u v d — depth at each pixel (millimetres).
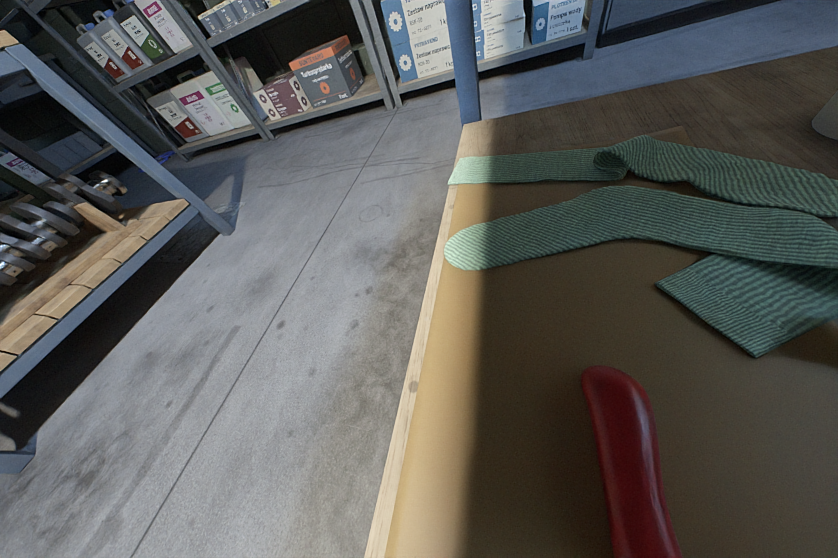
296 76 1494
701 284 211
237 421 538
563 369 206
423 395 224
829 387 159
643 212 269
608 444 152
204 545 418
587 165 339
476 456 187
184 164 2141
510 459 181
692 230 242
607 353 204
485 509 169
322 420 489
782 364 171
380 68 1336
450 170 905
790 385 164
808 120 288
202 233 1163
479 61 1253
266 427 512
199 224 1244
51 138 2507
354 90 1560
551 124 435
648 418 153
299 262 824
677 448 161
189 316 814
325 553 369
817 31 795
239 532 415
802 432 151
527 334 231
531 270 270
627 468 142
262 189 1301
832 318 176
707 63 859
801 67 345
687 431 164
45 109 2474
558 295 245
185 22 1356
